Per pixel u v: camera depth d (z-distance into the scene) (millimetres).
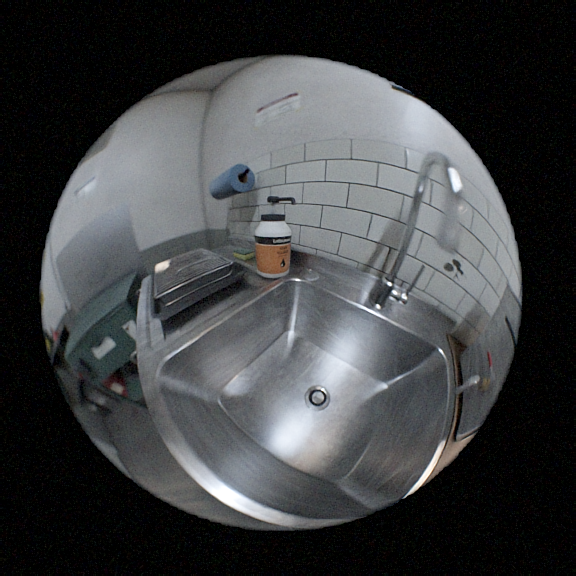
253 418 248
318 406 279
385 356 274
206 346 224
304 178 288
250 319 311
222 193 367
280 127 195
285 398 305
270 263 354
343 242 327
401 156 86
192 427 94
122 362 271
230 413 251
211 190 373
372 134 89
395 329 233
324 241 366
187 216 734
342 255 349
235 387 324
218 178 315
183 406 125
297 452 160
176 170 442
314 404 285
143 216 448
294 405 286
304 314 436
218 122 236
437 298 181
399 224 197
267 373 374
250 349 364
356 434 179
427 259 177
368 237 272
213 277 384
